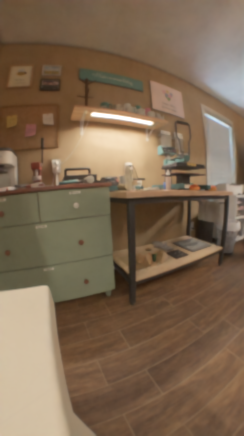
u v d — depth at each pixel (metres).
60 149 1.213
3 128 0.963
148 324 0.859
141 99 1.410
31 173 1.153
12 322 0.065
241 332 0.647
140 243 1.714
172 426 0.282
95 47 1.040
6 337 0.054
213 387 0.399
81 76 1.103
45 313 0.076
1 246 0.761
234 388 0.361
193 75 1.441
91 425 0.301
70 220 0.912
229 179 2.359
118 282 1.369
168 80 1.493
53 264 0.911
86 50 1.049
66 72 1.051
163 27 0.769
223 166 2.215
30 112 1.025
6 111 0.935
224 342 0.620
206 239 1.912
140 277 1.042
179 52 1.074
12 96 0.923
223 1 0.402
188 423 0.280
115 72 1.231
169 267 1.151
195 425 0.267
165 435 0.254
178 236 1.943
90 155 1.329
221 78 1.367
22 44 0.786
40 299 0.088
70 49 0.987
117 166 1.453
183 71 1.395
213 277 1.290
